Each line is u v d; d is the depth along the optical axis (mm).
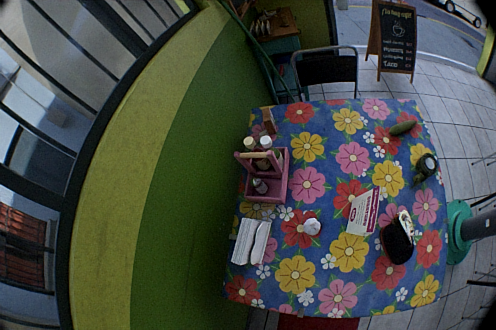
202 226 551
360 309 273
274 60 1702
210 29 588
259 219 531
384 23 727
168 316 346
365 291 294
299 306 359
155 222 376
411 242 257
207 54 580
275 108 693
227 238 702
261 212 538
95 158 258
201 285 511
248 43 995
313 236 438
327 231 425
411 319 370
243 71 914
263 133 665
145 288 308
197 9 564
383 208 369
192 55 500
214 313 558
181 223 461
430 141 334
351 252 367
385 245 308
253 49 1049
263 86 1289
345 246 383
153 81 368
